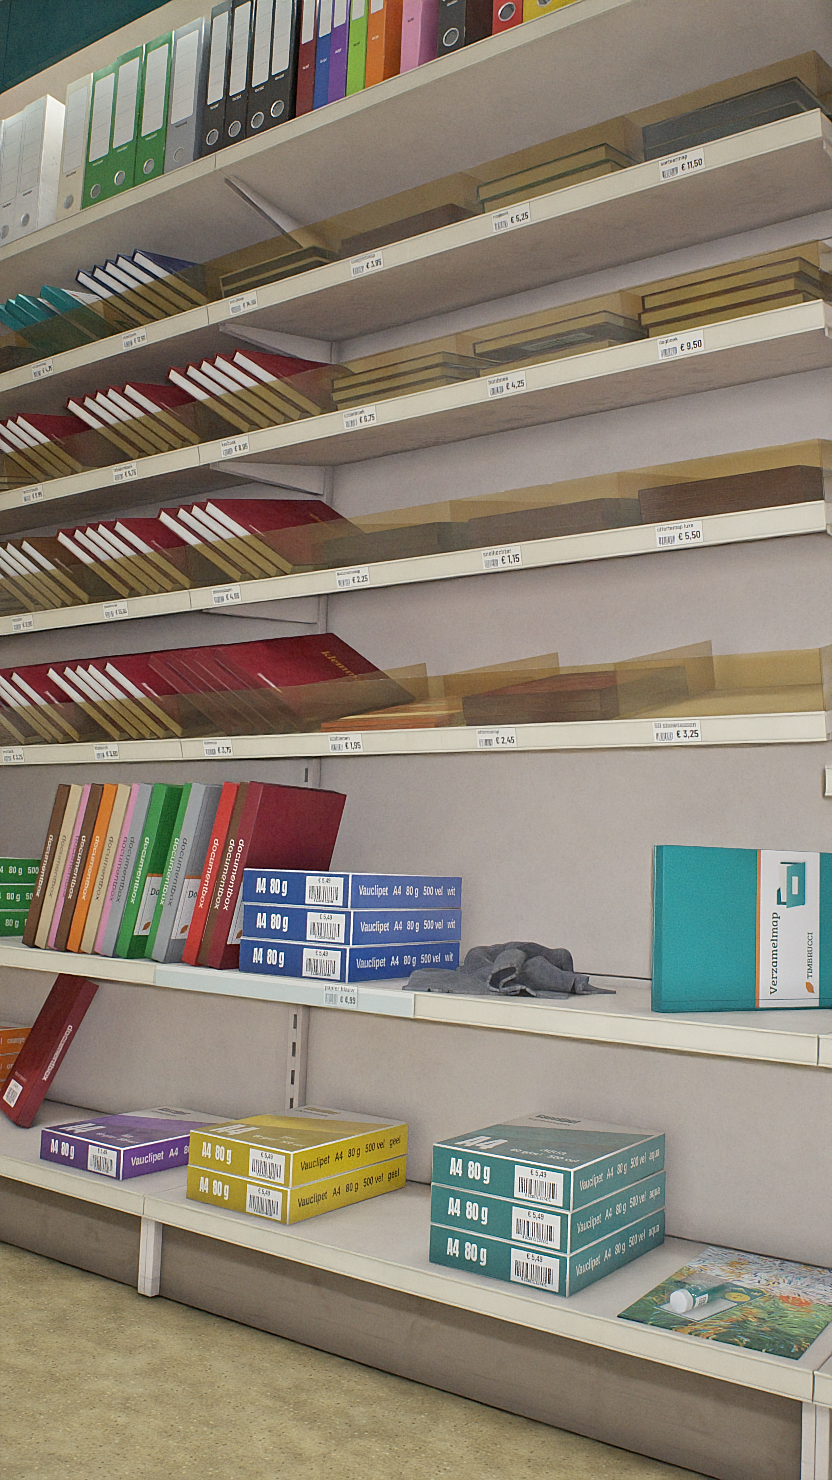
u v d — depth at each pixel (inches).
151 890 79.07
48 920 83.67
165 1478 51.89
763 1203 66.63
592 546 62.20
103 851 81.17
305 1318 67.26
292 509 82.35
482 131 76.72
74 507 97.83
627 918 73.21
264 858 74.69
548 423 80.29
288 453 80.91
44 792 106.05
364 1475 52.90
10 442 91.36
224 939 73.59
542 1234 59.75
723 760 70.82
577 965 74.77
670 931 59.63
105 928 80.48
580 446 78.69
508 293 82.59
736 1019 57.36
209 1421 57.52
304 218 88.08
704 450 73.63
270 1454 54.49
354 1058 83.72
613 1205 62.96
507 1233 60.88
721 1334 54.31
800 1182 65.62
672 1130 70.11
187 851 76.18
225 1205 71.74
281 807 74.91
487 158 79.68
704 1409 53.98
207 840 77.12
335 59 77.40
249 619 94.04
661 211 67.72
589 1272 60.59
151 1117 86.84
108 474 84.96
